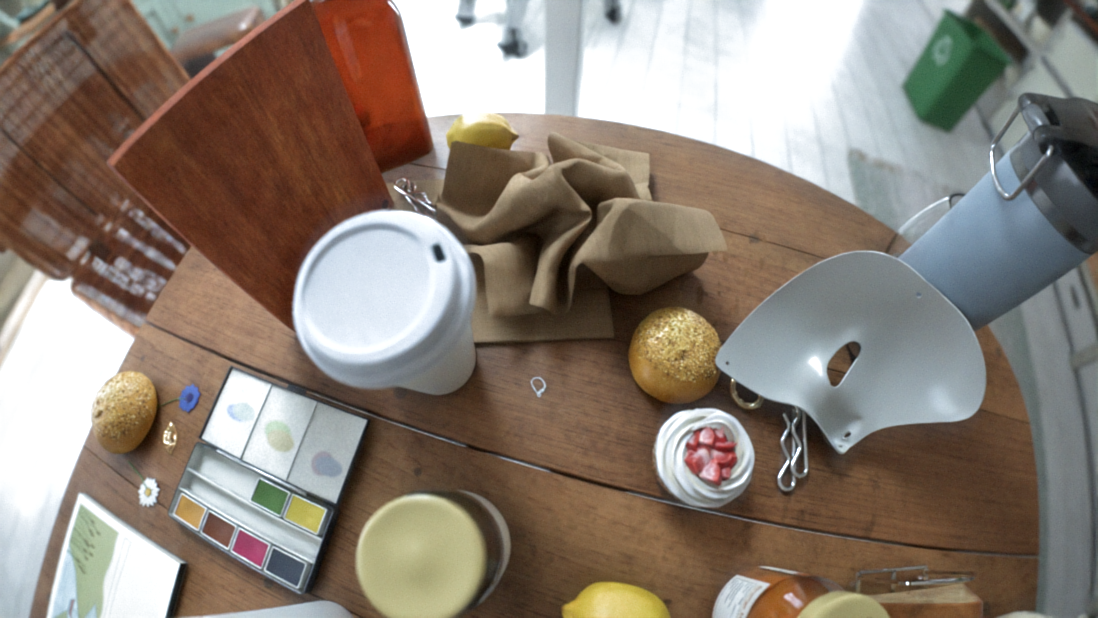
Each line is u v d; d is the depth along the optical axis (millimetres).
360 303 186
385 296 187
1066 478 841
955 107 1453
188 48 1224
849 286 258
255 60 197
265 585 249
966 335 205
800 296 284
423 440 297
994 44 1217
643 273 315
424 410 307
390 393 313
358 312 184
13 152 353
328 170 292
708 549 258
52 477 937
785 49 1821
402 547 172
